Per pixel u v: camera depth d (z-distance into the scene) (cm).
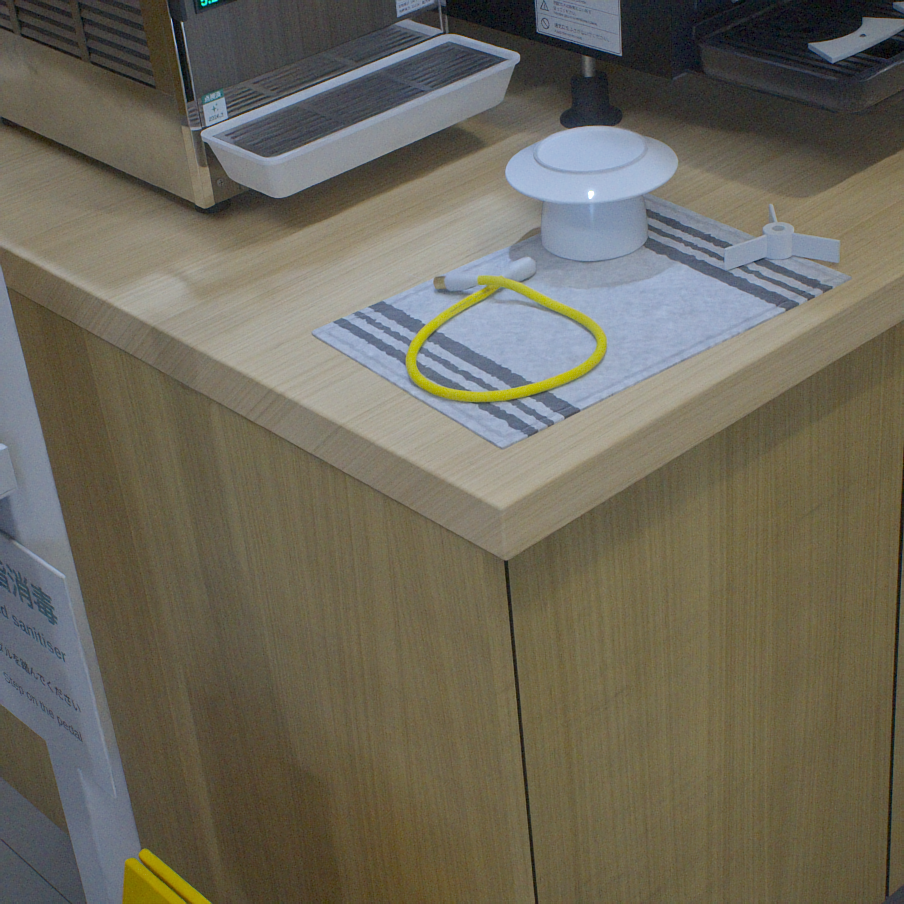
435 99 161.2
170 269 156.7
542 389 133.7
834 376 149.5
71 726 149.8
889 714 176.4
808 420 149.3
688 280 146.6
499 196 163.3
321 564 145.9
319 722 158.2
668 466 138.8
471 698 137.3
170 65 155.0
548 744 141.1
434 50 169.9
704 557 146.3
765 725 161.8
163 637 175.5
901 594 169.8
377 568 139.5
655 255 150.7
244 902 188.6
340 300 149.4
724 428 141.9
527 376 136.2
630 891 156.5
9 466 136.4
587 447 128.0
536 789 142.1
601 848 151.2
